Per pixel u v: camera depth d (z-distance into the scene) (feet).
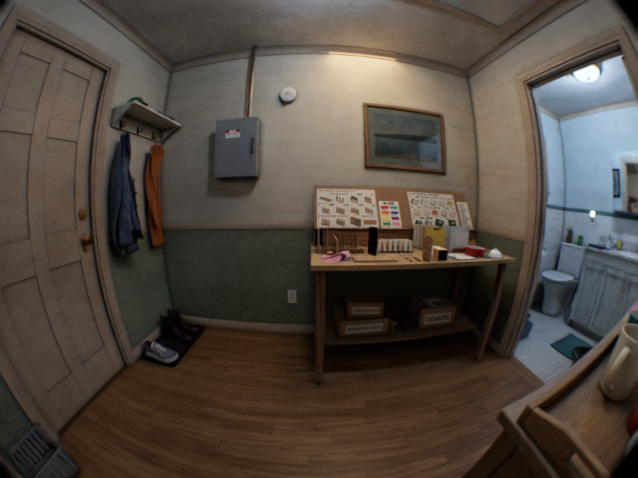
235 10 3.042
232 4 2.838
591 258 3.251
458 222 4.902
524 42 2.222
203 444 2.272
